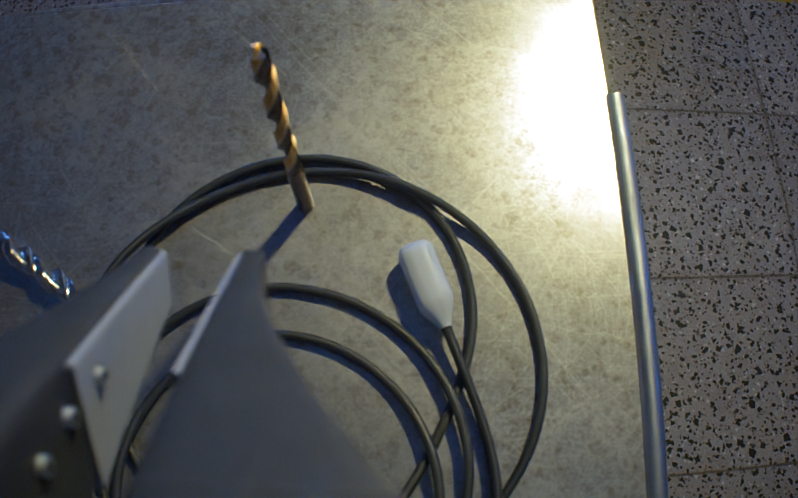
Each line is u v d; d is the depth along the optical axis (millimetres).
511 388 247
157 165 279
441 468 230
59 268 264
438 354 251
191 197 270
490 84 292
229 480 60
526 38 300
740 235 1082
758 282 1053
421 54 297
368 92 291
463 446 232
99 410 88
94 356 87
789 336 1020
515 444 239
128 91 293
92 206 273
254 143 282
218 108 289
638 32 1225
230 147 282
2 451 63
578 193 273
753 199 1105
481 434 235
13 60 301
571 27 303
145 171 279
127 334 100
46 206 273
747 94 1179
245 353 84
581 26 303
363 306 254
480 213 271
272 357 83
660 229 1087
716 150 1138
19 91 295
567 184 275
